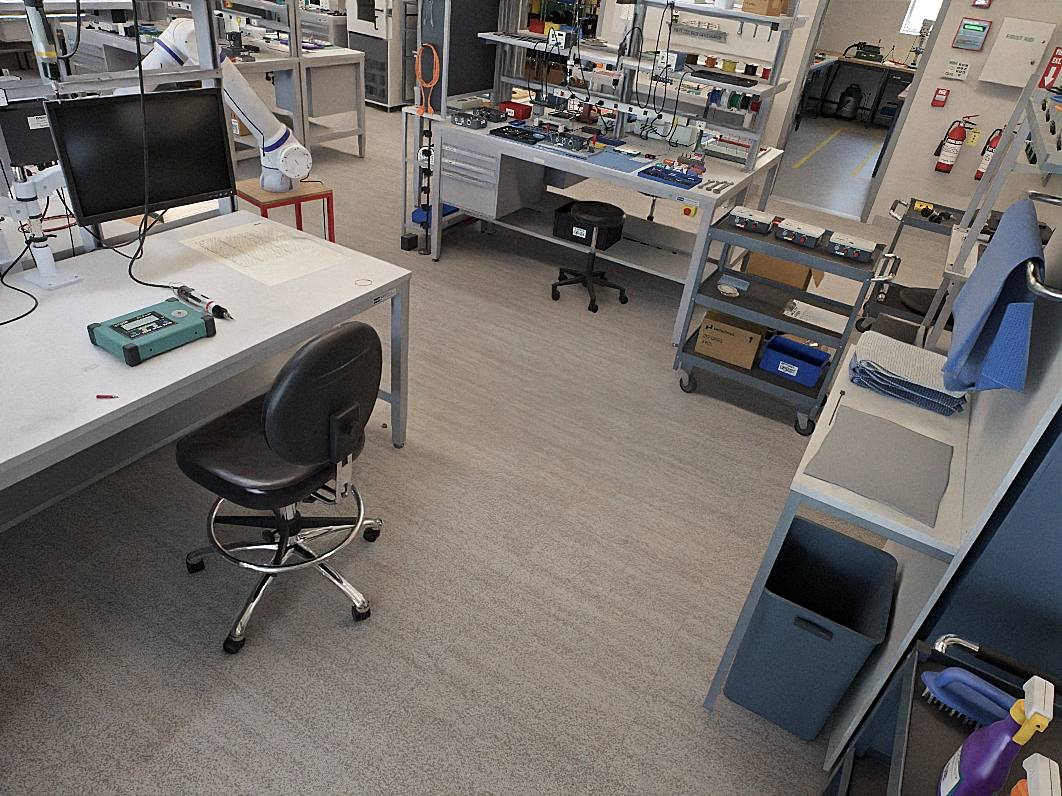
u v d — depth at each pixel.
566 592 2.520
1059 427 1.373
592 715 2.131
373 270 2.632
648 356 4.048
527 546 2.686
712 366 3.573
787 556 2.313
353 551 2.564
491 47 4.618
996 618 1.581
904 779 1.111
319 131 6.146
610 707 2.161
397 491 2.857
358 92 6.293
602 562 2.662
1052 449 1.373
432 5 4.115
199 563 2.380
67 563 2.372
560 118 4.848
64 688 2.010
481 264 4.868
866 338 2.213
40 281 2.243
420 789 1.892
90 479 2.316
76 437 1.713
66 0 1.828
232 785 1.845
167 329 2.006
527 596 2.484
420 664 2.208
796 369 3.514
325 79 5.951
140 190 2.217
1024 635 1.566
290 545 2.326
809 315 3.422
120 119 2.098
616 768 2.003
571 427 3.372
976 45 5.741
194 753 1.902
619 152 4.220
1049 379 1.417
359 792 1.867
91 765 1.846
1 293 2.179
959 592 1.598
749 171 4.214
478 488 2.930
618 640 2.372
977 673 1.284
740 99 4.236
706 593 2.593
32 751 1.858
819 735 2.164
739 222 3.361
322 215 5.285
